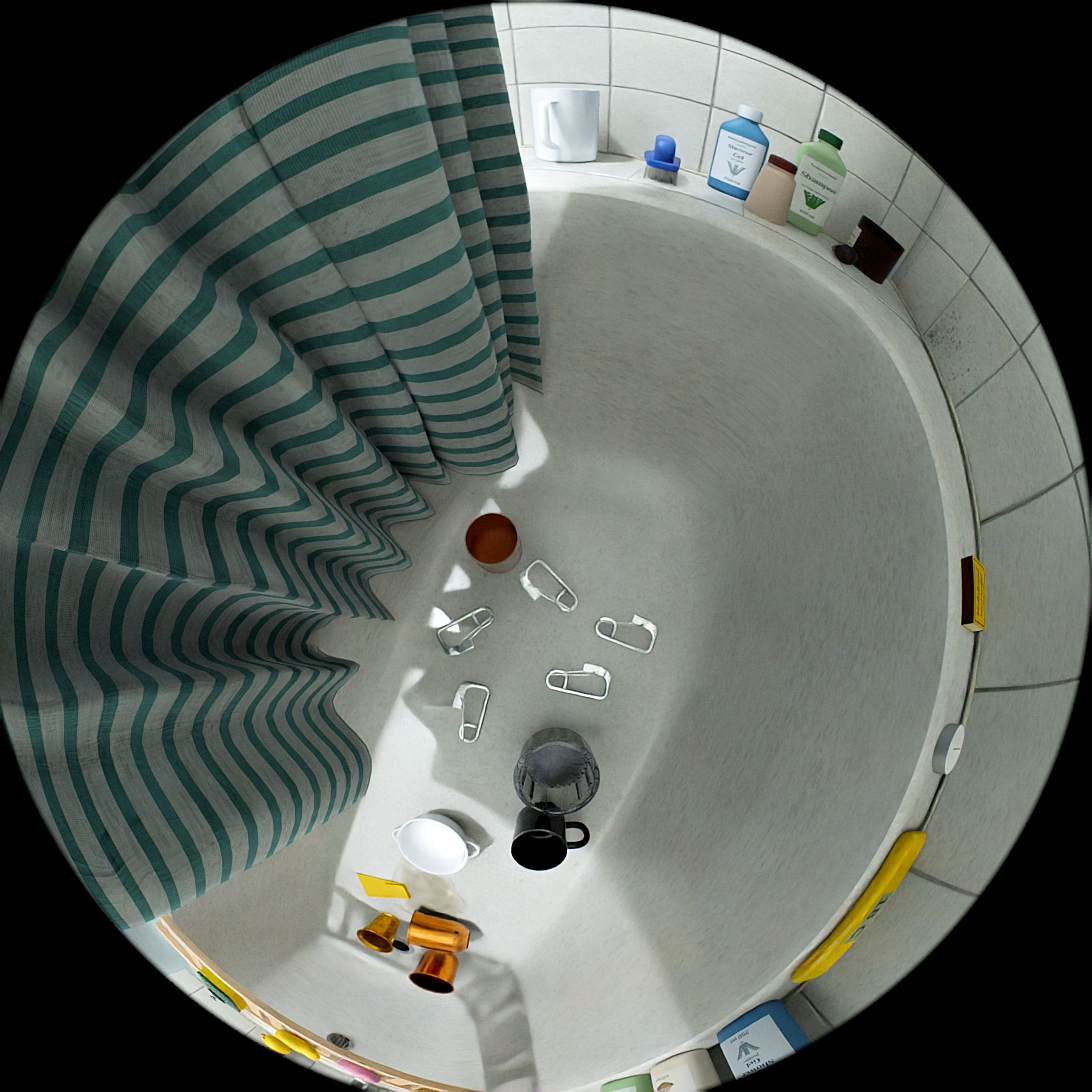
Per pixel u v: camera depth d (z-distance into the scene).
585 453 0.594
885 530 0.211
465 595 0.569
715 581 0.530
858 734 0.175
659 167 0.211
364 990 0.260
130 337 0.055
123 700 0.082
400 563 0.400
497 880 0.451
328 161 0.057
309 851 0.431
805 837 0.165
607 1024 0.122
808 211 0.187
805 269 0.199
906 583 0.175
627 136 0.235
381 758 0.512
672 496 0.575
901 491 0.191
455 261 0.156
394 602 0.543
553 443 0.600
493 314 0.280
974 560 0.109
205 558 0.141
